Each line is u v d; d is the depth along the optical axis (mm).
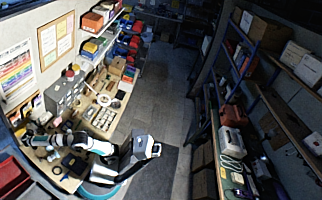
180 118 1469
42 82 1060
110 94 1524
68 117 1269
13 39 787
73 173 702
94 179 552
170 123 1468
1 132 1579
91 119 1231
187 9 3363
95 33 1262
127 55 2184
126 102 1377
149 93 2197
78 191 768
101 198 644
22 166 723
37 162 791
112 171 589
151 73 2685
